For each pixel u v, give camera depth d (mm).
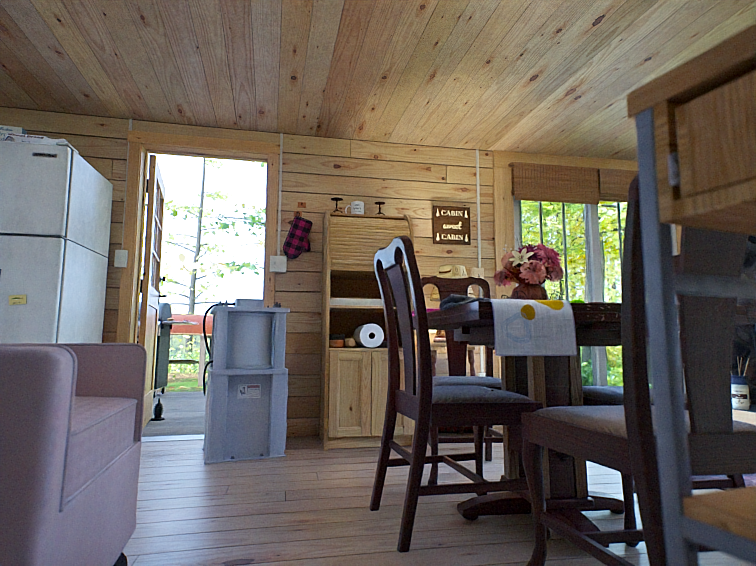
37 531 809
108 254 3203
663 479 573
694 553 554
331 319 3404
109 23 2351
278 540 1573
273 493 2052
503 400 1635
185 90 2948
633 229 995
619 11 2252
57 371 845
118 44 2511
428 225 3659
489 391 1721
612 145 3746
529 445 1347
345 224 3092
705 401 1045
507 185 3805
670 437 567
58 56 2628
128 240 3222
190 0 2184
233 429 2683
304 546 1527
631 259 1002
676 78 585
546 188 3800
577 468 1710
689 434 1025
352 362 2937
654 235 598
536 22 2319
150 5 2221
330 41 2459
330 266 3004
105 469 1127
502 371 1991
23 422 816
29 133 3202
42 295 2453
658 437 581
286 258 3381
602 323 1367
